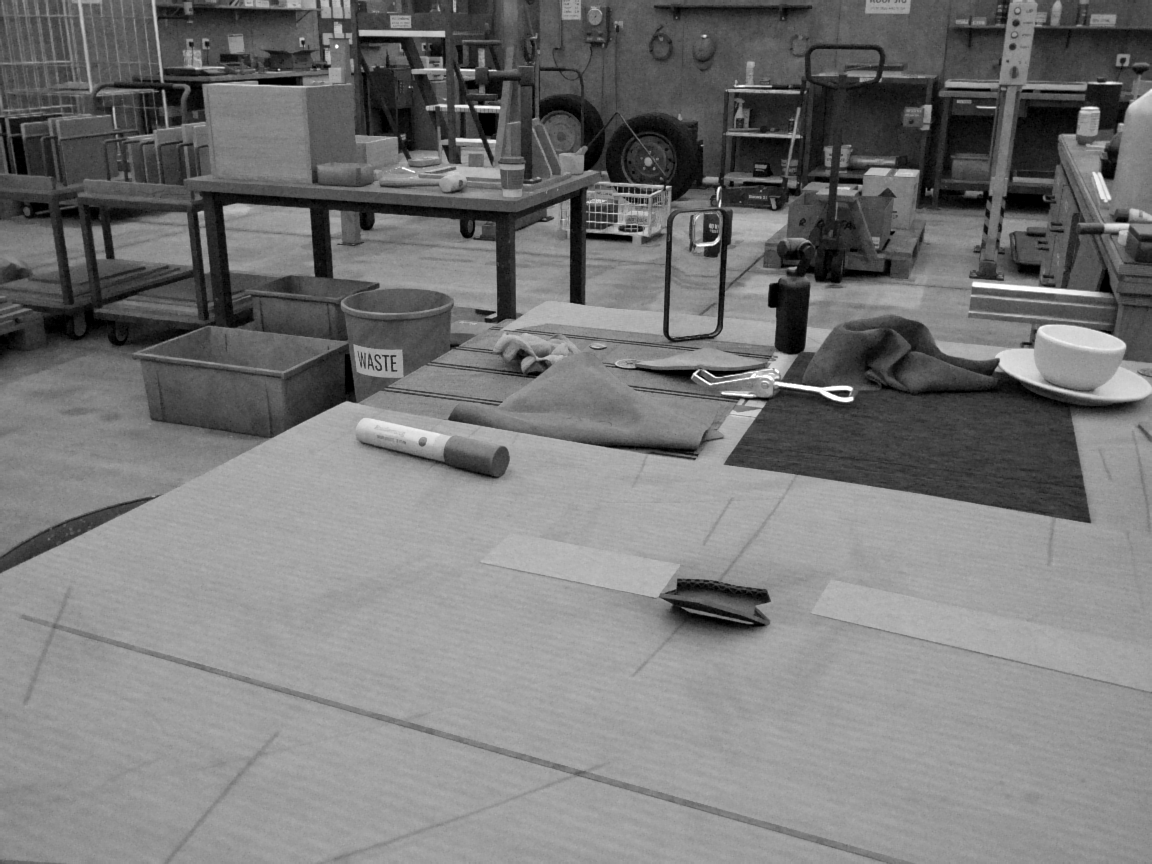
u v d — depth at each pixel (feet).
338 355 12.498
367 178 12.447
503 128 22.936
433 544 2.405
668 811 1.592
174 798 1.610
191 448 11.587
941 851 1.520
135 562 2.313
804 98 28.601
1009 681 1.918
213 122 12.754
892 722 1.802
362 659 1.967
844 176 27.961
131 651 1.985
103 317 14.932
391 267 20.336
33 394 13.222
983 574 2.295
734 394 3.905
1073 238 9.929
